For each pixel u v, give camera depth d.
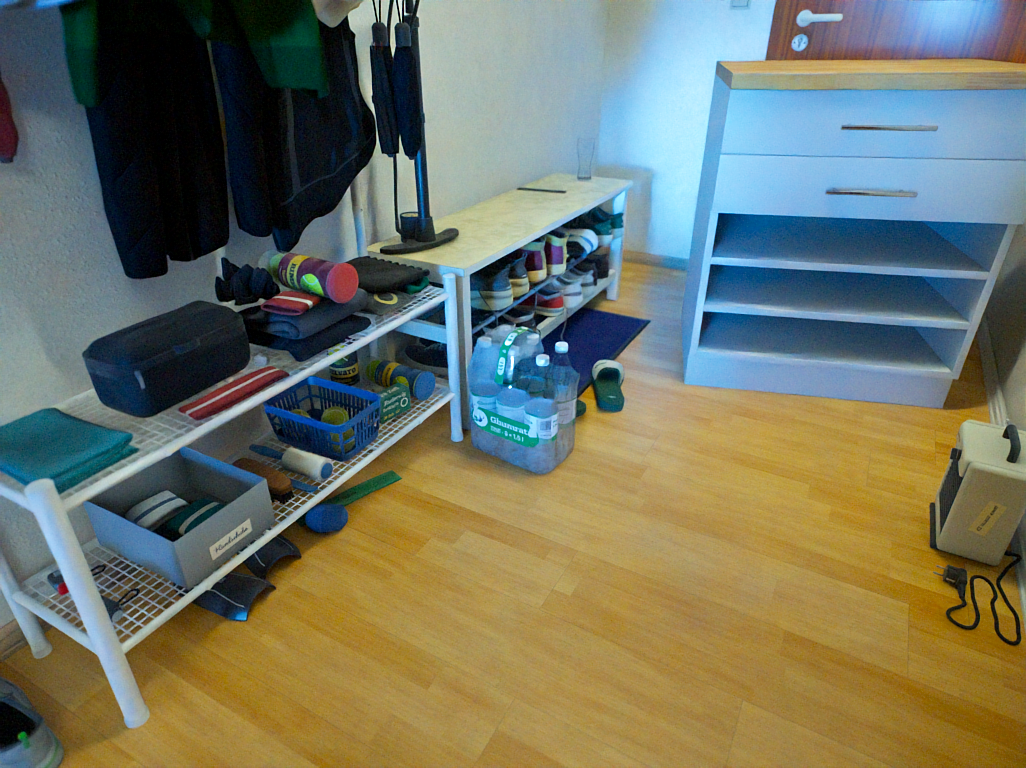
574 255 2.539
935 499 1.620
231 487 1.323
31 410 1.167
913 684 1.168
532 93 2.442
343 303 1.339
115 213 1.095
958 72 1.551
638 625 1.275
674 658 1.210
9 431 1.031
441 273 1.696
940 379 1.961
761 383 2.084
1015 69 1.580
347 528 1.521
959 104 1.590
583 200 2.283
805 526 1.529
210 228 1.258
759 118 1.688
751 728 1.092
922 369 1.935
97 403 1.147
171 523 1.227
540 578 1.383
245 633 1.261
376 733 1.083
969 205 1.686
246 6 0.852
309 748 1.062
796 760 1.047
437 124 1.984
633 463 1.748
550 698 1.138
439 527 1.524
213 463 1.316
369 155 1.576
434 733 1.083
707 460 1.760
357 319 1.381
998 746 1.073
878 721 1.107
